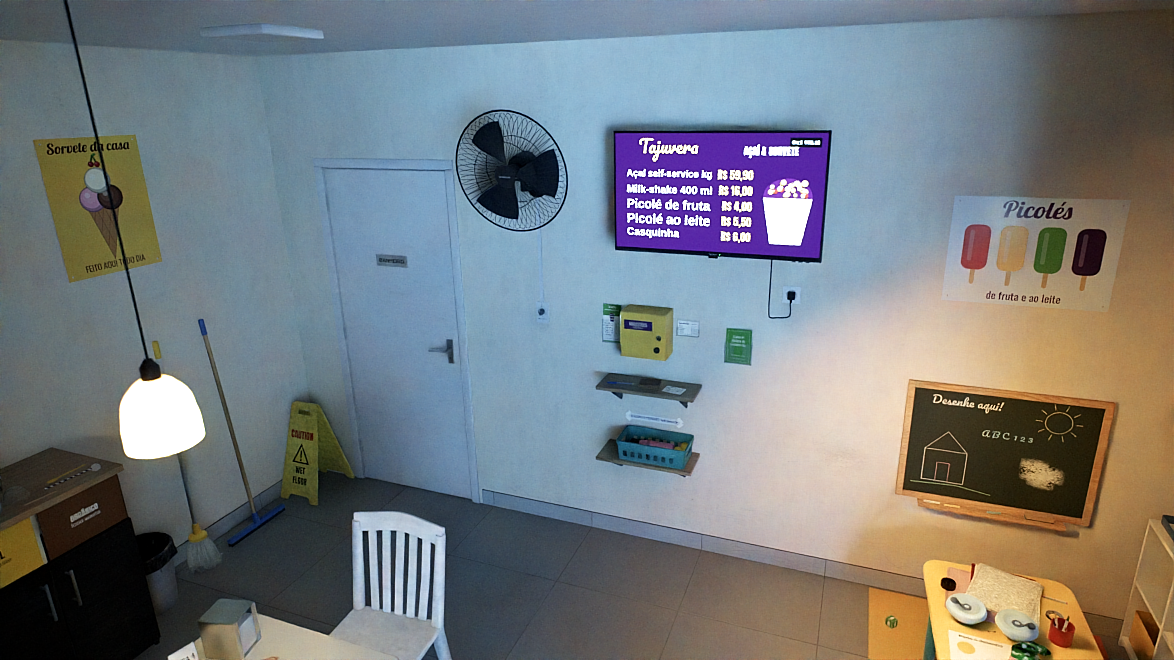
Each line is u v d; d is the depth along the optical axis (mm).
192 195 3685
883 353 3189
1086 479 3018
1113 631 3165
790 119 3046
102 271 3278
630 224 3268
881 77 2874
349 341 4349
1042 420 3014
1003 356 3009
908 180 2947
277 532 4069
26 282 2987
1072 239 2790
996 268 2918
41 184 3008
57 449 3105
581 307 3686
